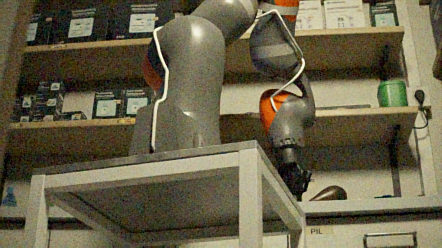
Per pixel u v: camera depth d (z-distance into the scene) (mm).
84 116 2306
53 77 2533
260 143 2283
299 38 2280
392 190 2214
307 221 1588
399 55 2484
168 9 2456
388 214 1584
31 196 1184
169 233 1492
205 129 1325
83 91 2559
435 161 2248
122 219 1437
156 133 1252
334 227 1572
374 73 2456
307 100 1785
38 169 1210
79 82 2583
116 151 2359
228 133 2212
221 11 1567
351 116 2090
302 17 2405
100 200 1325
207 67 1379
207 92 1367
